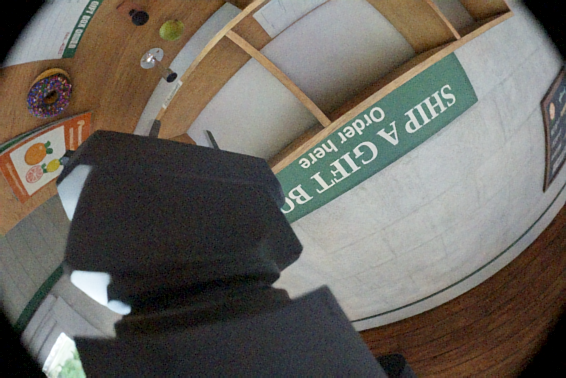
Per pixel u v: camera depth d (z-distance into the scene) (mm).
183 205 53
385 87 215
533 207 330
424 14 141
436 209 473
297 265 703
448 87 273
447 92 280
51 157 188
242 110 424
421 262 603
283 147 458
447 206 459
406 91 311
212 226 53
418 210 487
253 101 409
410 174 438
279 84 379
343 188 463
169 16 206
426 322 773
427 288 705
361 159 416
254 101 408
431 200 462
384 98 333
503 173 341
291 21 275
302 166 452
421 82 290
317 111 255
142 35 203
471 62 226
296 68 353
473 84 258
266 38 299
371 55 304
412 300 781
